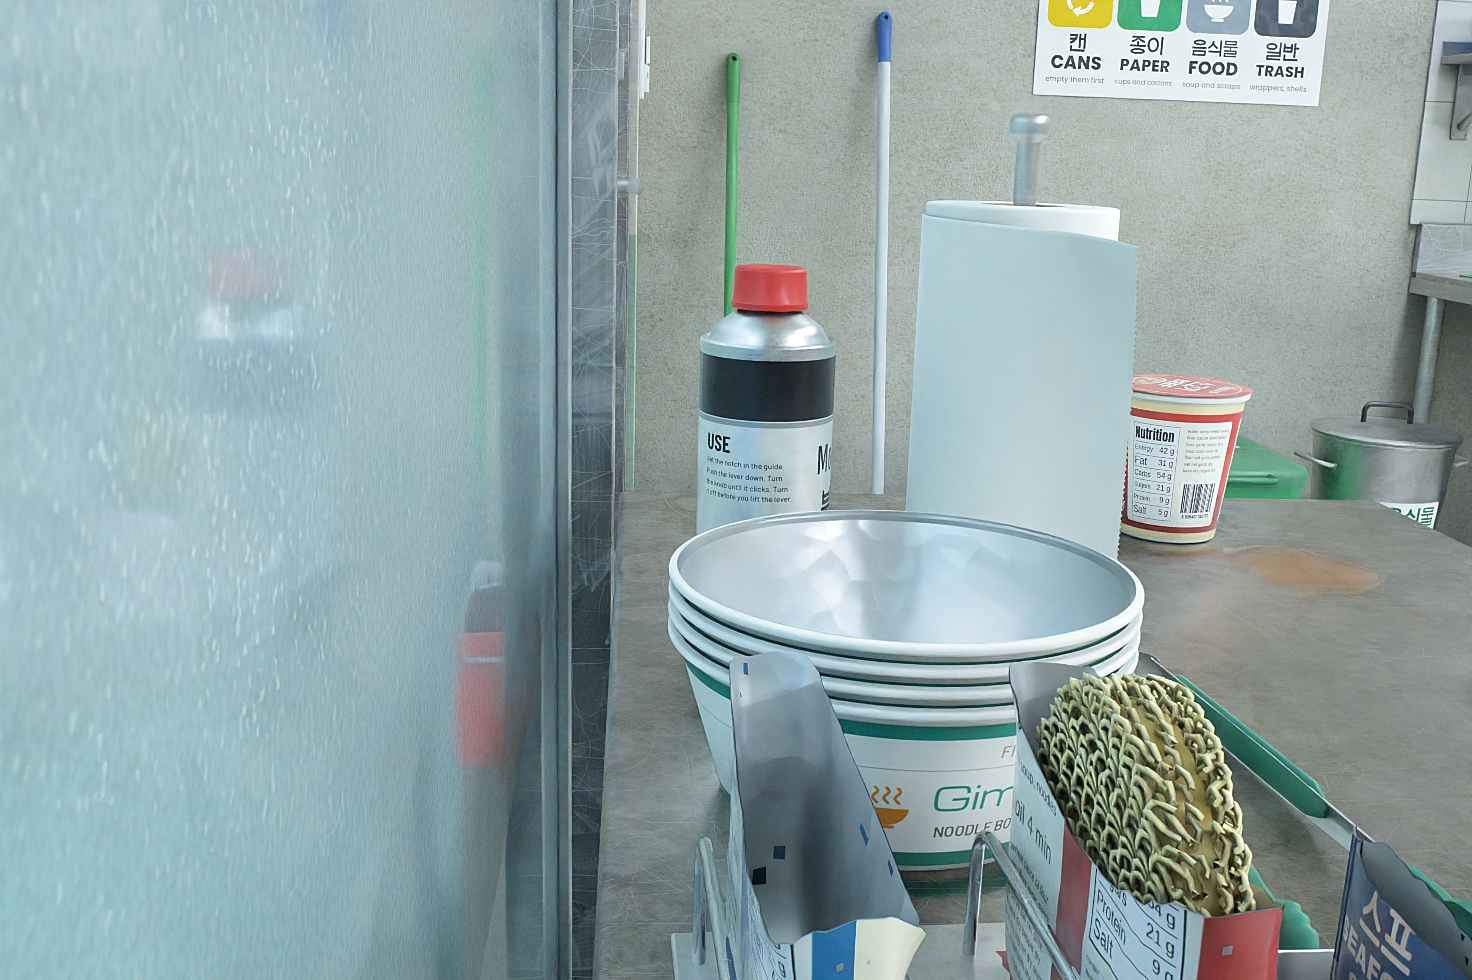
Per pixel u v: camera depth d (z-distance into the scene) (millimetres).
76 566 2674
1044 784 422
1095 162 3038
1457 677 767
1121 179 3051
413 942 2011
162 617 2721
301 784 2493
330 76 2886
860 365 3109
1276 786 611
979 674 499
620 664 752
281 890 2138
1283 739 678
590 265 1141
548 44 1089
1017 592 654
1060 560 640
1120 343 709
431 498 3113
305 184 2934
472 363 3048
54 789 2438
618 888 524
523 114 1109
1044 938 398
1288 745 671
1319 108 3043
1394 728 695
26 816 2337
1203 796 364
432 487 3107
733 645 534
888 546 680
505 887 1268
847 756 432
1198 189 3067
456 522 3129
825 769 451
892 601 678
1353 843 405
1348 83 3035
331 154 2923
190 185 2917
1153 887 354
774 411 724
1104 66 2987
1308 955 428
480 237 2985
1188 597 897
